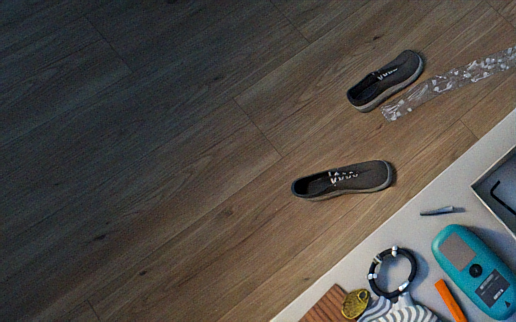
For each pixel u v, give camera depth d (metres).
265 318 1.328
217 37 1.657
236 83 1.591
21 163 1.539
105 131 1.559
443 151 1.455
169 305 1.362
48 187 1.507
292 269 1.366
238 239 1.409
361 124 1.508
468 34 1.596
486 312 0.571
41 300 1.396
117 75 1.627
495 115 1.485
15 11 1.729
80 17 1.711
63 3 1.733
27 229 1.467
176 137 1.537
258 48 1.632
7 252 1.449
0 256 1.446
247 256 1.390
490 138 0.675
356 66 1.584
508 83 1.521
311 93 1.560
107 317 1.365
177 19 1.690
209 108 1.565
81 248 1.436
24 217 1.480
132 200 1.475
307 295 0.619
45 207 1.486
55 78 1.634
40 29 1.701
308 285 1.347
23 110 1.601
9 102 1.613
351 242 1.379
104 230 1.449
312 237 1.393
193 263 1.396
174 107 1.574
